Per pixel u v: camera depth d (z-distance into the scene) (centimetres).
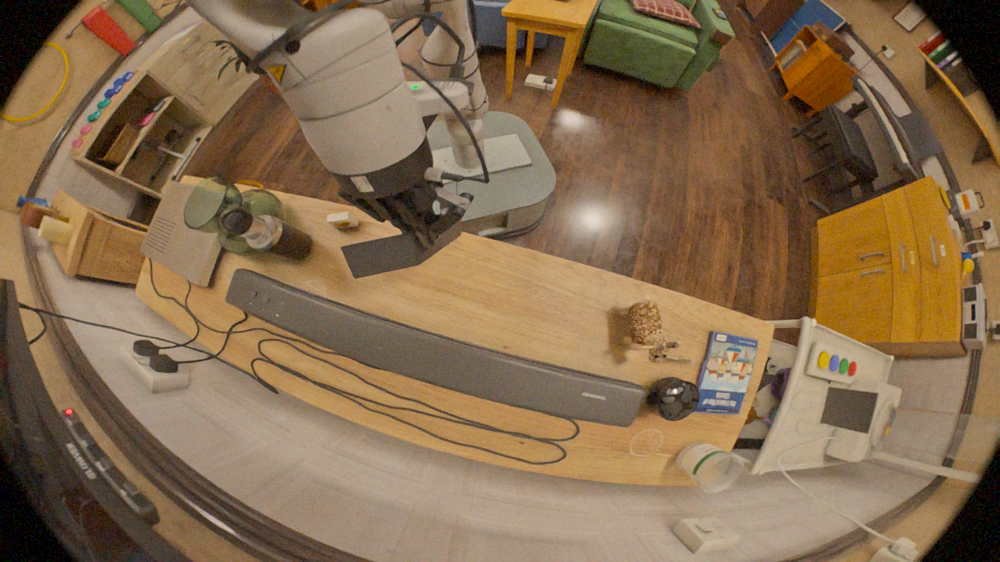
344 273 53.9
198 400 35.1
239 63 84.3
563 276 53.9
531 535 30.9
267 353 51.2
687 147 128.4
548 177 91.5
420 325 52.4
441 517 31.8
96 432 12.3
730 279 117.1
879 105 56.7
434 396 50.4
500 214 92.3
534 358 51.6
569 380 44.8
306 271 53.9
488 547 26.6
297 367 50.8
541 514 37.5
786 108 140.4
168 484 13.8
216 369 50.1
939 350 34.5
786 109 140.2
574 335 52.3
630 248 118.9
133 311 49.4
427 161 20.4
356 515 26.6
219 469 22.8
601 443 48.9
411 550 22.8
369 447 47.5
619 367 51.3
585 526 34.7
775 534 24.9
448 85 18.5
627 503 43.9
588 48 114.8
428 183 21.9
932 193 35.4
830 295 96.2
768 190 125.6
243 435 33.3
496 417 49.8
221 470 22.8
